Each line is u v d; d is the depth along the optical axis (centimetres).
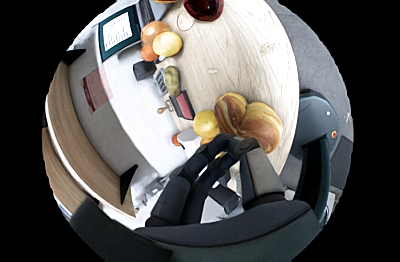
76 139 16.5
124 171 43.0
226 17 6.6
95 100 26.1
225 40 10.7
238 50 10.7
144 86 40.8
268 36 5.5
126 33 15.2
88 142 25.7
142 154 48.7
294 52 22.8
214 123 21.7
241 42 9.2
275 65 8.1
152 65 32.2
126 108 38.3
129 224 45.8
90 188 14.3
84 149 20.7
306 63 19.9
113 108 33.9
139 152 47.4
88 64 15.0
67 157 8.5
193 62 19.3
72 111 15.4
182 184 5.7
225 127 19.0
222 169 8.0
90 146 26.5
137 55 32.2
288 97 9.3
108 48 15.2
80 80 15.3
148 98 44.0
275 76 9.2
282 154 14.9
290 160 72.5
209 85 20.8
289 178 80.1
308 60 16.5
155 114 48.6
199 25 10.6
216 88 19.9
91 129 27.6
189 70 22.1
